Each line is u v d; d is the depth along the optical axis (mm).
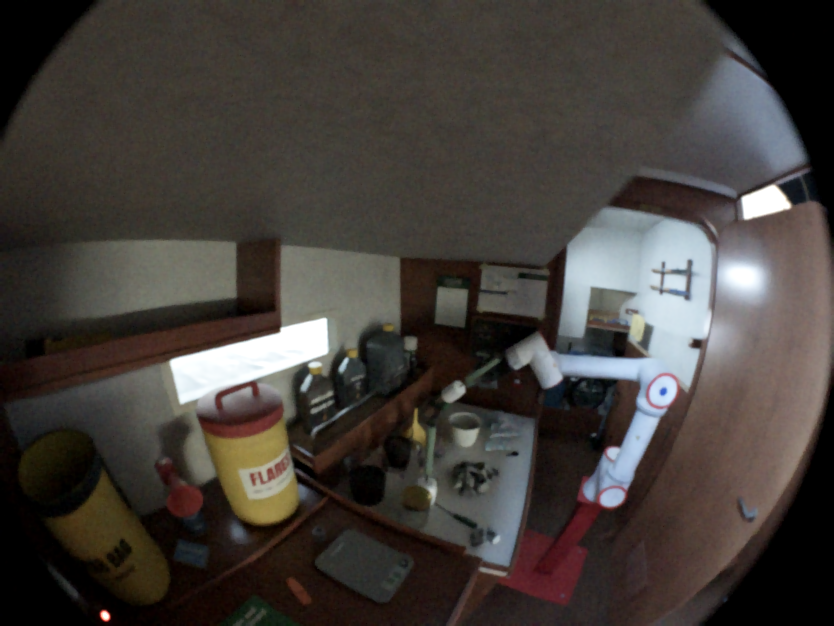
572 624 439
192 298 520
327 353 948
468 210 239
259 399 482
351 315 1068
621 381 1847
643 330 1578
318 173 154
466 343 1272
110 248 325
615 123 58
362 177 163
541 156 103
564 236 298
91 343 212
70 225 141
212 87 52
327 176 160
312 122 89
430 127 94
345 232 453
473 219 278
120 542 132
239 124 81
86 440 199
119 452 315
